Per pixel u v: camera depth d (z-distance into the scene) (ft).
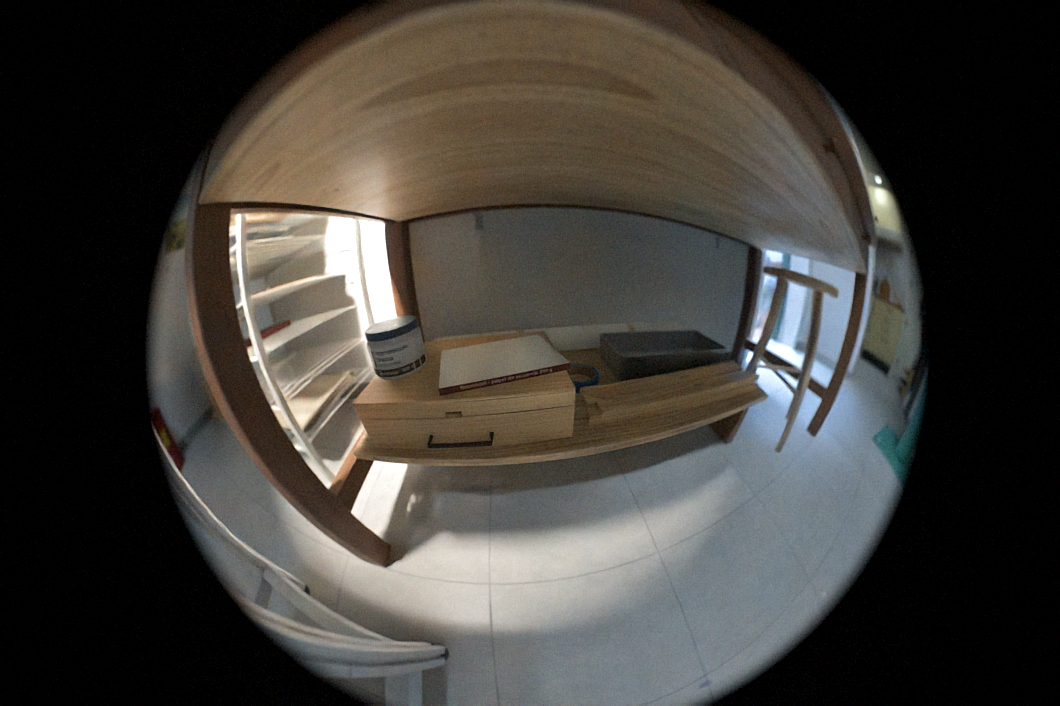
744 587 0.416
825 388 1.116
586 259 2.257
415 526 1.156
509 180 1.065
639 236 2.185
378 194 0.832
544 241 2.140
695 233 2.189
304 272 1.785
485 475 1.665
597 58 0.165
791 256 2.969
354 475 0.934
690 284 2.476
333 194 0.592
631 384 1.408
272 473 0.354
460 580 0.842
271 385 0.767
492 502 1.428
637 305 2.531
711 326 2.780
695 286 2.494
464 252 2.093
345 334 2.238
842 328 1.822
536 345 1.432
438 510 1.318
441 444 0.989
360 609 0.416
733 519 0.939
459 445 0.996
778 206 0.574
